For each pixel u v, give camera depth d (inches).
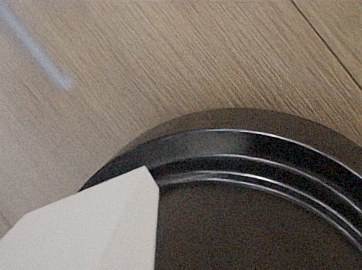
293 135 3.39
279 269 2.69
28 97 4.15
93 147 4.14
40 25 4.03
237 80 3.86
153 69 3.95
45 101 4.14
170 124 3.67
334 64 3.72
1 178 4.32
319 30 3.70
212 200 3.09
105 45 3.97
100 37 3.97
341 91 3.75
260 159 3.39
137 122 4.04
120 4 3.90
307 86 3.78
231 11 3.78
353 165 3.36
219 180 3.27
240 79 3.85
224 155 3.43
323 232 3.09
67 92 4.09
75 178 4.21
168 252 2.67
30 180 4.28
